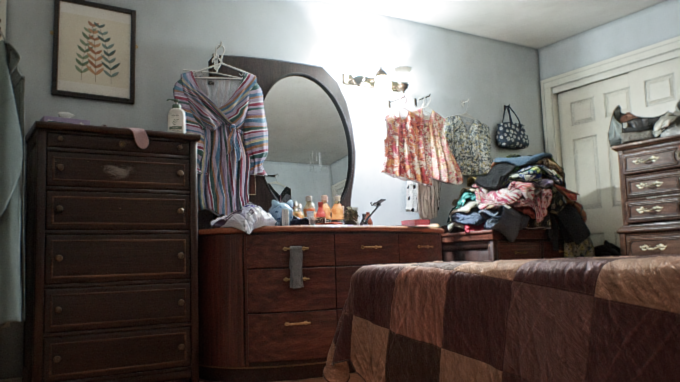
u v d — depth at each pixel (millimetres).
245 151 3808
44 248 2943
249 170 3799
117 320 3080
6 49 2718
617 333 1726
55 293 2947
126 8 3705
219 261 3428
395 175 4483
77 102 3502
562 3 4636
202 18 3953
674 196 4016
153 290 3186
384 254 3707
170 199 3283
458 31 5135
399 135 4473
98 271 3058
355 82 4381
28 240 3195
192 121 3634
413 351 2430
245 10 4120
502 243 4296
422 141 4533
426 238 4004
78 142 3073
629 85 4953
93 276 3042
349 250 3562
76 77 3503
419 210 4607
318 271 3451
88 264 3037
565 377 1833
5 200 2572
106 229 3102
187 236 3311
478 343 2177
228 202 3645
